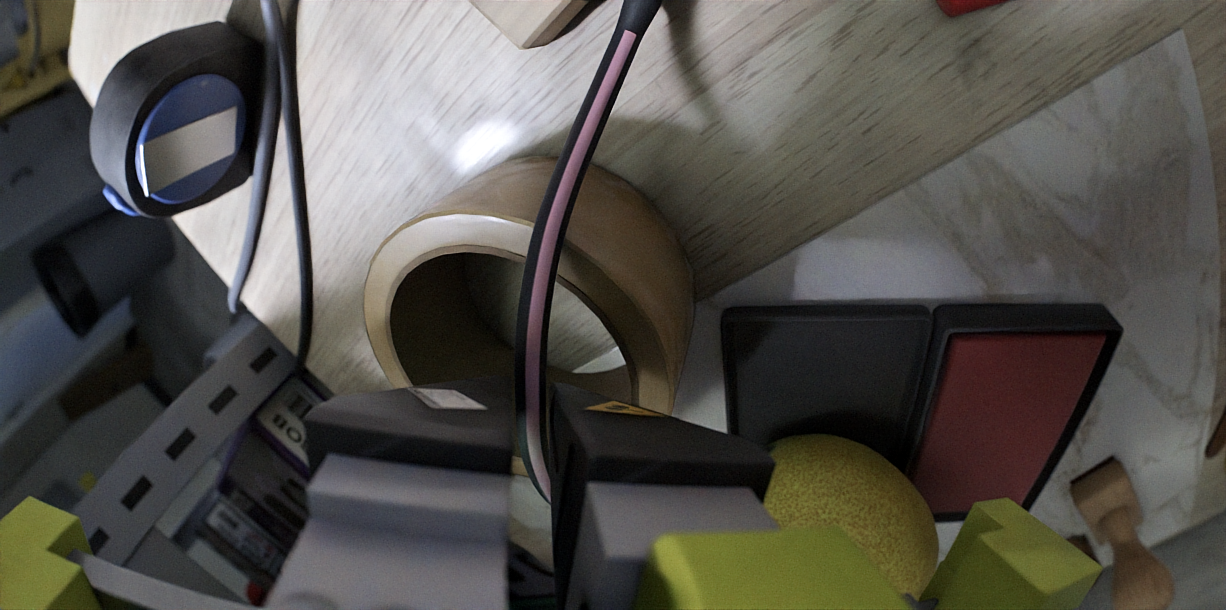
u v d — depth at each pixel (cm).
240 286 22.2
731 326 16.5
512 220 11.0
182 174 13.4
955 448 16.0
